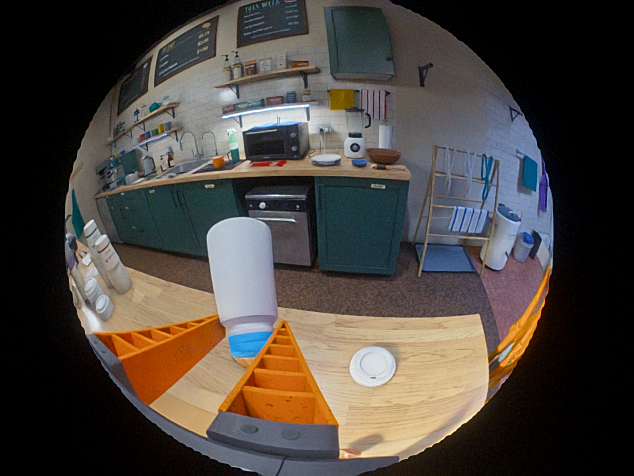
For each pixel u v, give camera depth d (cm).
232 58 146.8
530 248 146.5
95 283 41.6
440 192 180.7
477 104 122.2
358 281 177.3
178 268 202.1
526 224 161.3
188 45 132.6
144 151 219.9
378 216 143.0
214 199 162.9
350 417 25.4
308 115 170.7
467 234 194.9
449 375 27.7
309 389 6.7
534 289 117.6
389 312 147.2
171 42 123.3
